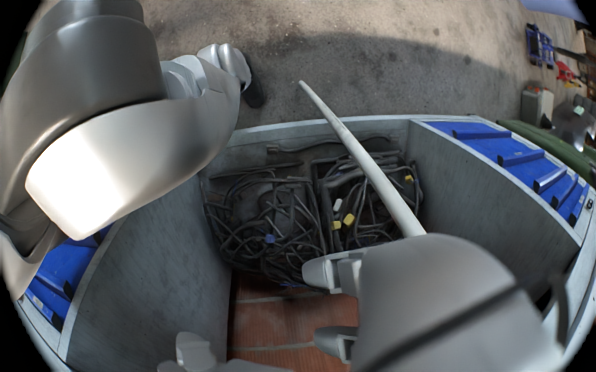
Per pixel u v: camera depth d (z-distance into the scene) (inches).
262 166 27.03
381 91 28.38
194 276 19.65
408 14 22.26
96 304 5.44
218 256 28.69
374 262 2.07
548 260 6.61
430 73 27.51
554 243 6.32
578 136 20.73
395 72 27.07
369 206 27.83
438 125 24.73
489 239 14.16
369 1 21.11
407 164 29.50
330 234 20.09
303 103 27.89
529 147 17.83
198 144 3.96
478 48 25.13
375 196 32.84
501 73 27.91
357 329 4.38
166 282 14.01
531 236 8.96
